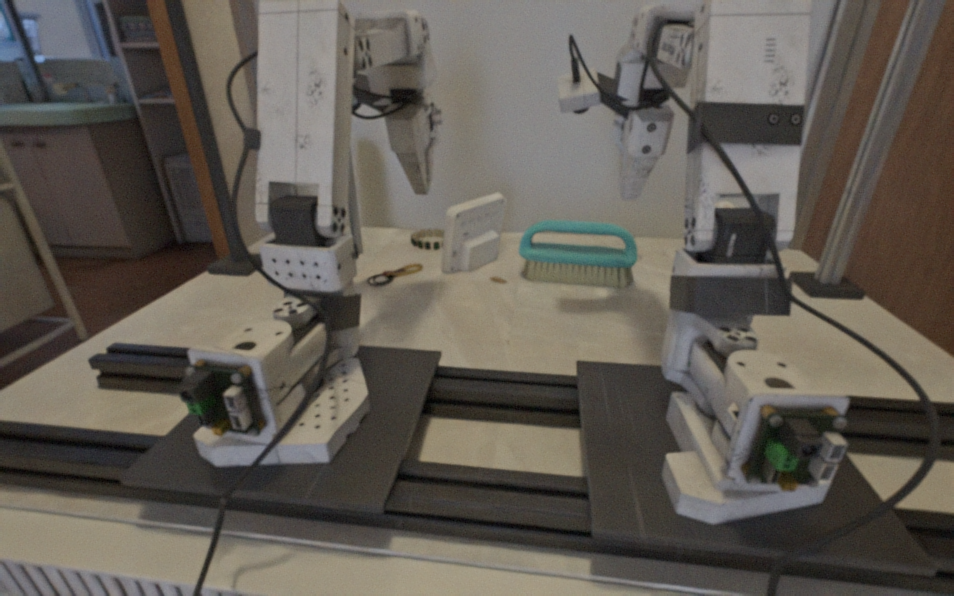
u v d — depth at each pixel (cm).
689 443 27.2
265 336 26.5
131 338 47.9
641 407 32.1
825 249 56.4
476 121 72.1
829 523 23.7
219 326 50.1
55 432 31.0
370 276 62.4
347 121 29.2
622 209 75.1
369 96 44.9
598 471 26.9
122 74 274.1
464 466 28.1
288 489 25.9
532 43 66.4
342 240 30.4
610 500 25.1
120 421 36.4
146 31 246.1
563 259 57.9
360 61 30.3
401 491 26.4
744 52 24.6
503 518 25.7
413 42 38.6
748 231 25.3
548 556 26.1
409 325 50.1
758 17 24.4
